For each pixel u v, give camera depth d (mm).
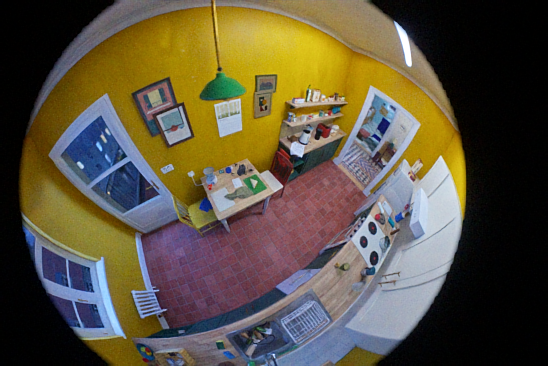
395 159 1390
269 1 361
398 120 1715
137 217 1744
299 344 533
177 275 1702
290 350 490
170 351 415
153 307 1208
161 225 2196
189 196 2054
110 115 677
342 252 1028
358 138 3738
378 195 1468
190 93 990
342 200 2348
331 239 1770
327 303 756
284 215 2269
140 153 1134
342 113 2157
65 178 590
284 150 2115
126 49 370
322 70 1301
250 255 1909
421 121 563
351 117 2003
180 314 1303
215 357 486
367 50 734
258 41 800
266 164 2463
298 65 1154
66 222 520
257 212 2331
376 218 1132
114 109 678
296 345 532
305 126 2134
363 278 804
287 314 764
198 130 1331
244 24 611
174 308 1355
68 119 356
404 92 641
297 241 1982
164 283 1597
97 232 1019
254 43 810
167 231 2151
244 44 795
